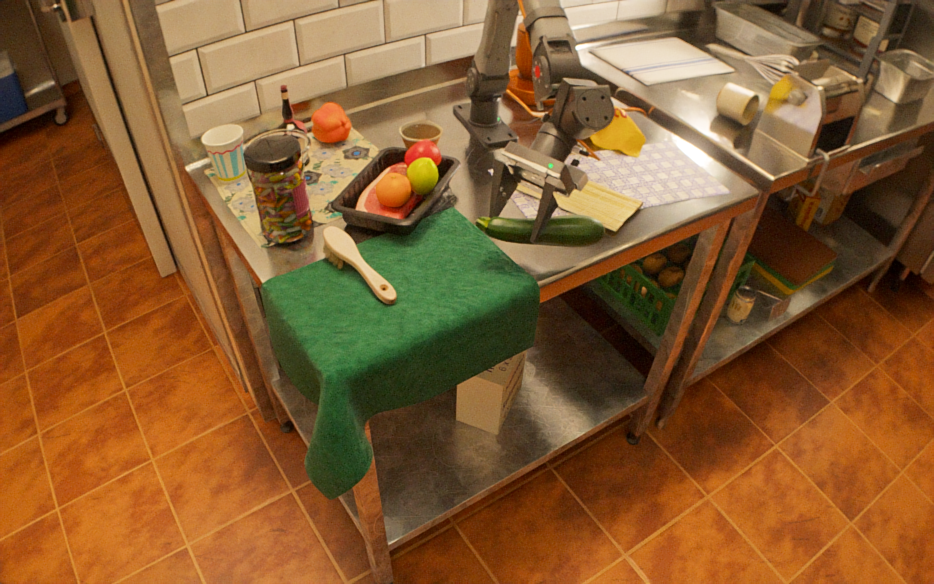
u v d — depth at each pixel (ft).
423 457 5.122
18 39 9.971
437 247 3.313
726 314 6.030
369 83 4.168
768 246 6.456
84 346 7.017
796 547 5.415
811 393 6.441
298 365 3.172
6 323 7.332
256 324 5.017
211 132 3.620
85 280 7.718
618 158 3.862
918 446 6.019
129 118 5.703
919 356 6.780
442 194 3.622
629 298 6.046
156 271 7.736
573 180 3.001
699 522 5.597
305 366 3.070
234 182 3.763
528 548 5.498
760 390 6.466
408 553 5.493
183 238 5.634
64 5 4.676
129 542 5.569
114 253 8.012
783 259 6.333
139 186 6.527
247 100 3.836
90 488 5.903
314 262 3.265
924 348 6.860
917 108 4.606
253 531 5.629
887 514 5.568
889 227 6.979
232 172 3.695
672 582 5.279
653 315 6.047
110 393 6.588
